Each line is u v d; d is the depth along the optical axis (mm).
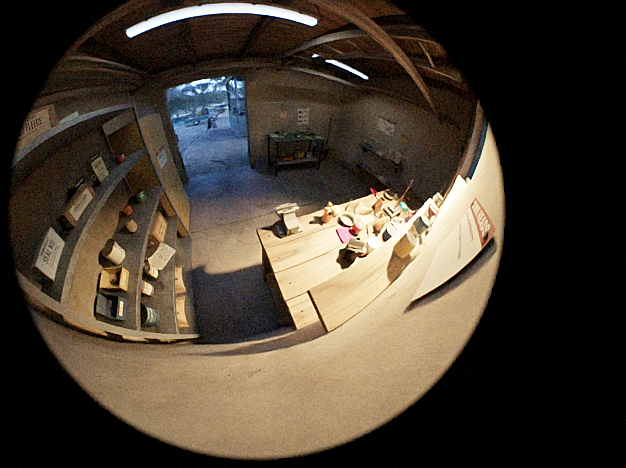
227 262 1637
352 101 2152
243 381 101
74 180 385
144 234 781
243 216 2171
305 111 2534
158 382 65
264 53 1449
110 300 408
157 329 643
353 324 187
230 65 1126
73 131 198
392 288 221
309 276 665
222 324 1112
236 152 4053
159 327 659
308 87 2137
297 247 798
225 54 1365
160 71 1272
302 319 510
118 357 102
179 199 1818
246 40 987
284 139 2430
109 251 536
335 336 179
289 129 2784
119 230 803
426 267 128
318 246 790
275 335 566
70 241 217
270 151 3058
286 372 107
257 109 2324
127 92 835
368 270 315
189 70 1023
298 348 207
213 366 188
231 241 1855
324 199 2385
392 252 337
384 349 50
